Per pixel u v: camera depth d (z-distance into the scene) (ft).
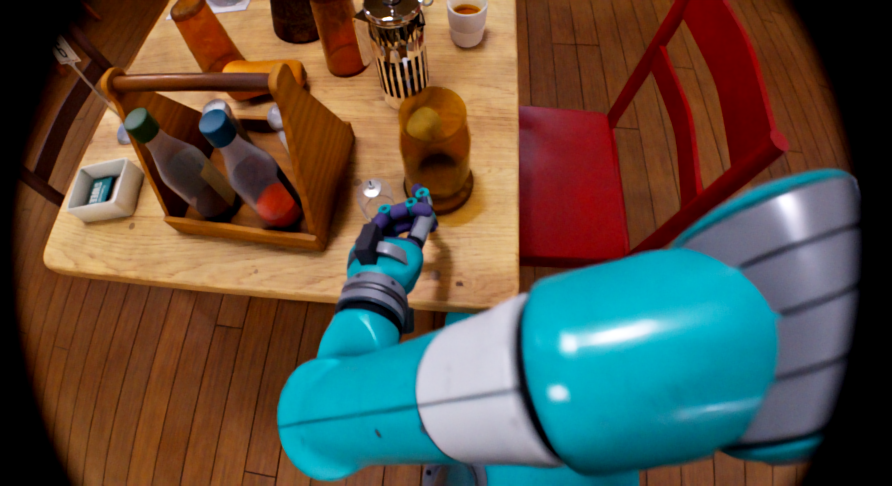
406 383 0.575
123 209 1.664
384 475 3.410
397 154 1.745
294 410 0.806
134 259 1.629
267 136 1.807
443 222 1.597
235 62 1.805
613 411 0.366
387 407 0.596
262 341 3.962
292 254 1.585
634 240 4.129
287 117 1.179
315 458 0.768
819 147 4.462
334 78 1.960
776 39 5.293
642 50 5.235
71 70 6.202
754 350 0.321
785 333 0.309
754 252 0.342
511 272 1.494
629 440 0.367
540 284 0.478
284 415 0.810
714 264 0.373
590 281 0.436
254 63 1.818
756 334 0.322
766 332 0.319
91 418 3.712
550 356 0.398
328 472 0.756
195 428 3.647
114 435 3.637
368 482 3.393
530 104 4.942
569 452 0.391
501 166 1.685
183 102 1.990
